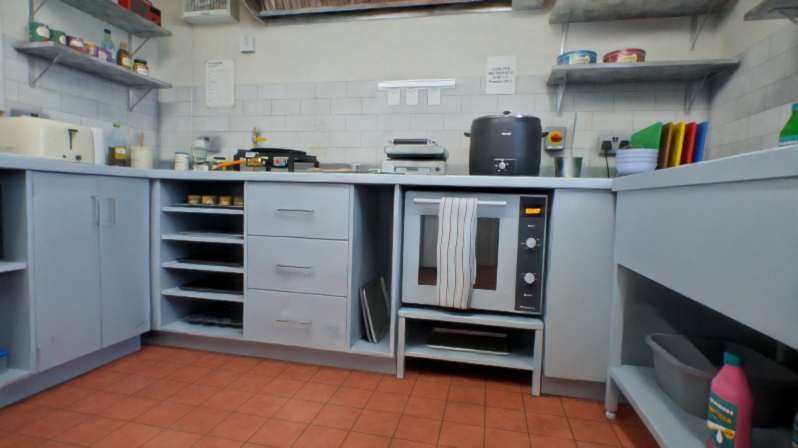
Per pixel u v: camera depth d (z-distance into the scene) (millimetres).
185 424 1395
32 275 1488
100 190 1733
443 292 1705
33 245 1487
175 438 1314
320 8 2369
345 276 1804
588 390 1668
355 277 1852
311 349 1926
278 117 2568
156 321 2034
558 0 1942
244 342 2002
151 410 1477
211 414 1463
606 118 2163
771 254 656
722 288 788
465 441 1348
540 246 1685
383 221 2299
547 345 1635
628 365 1525
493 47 2266
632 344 1567
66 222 1599
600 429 1446
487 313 1791
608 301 1576
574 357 1615
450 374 1862
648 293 1544
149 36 2482
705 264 853
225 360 1938
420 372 1874
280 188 1848
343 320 1818
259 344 1984
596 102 2169
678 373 1200
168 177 1943
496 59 2263
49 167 1505
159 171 1952
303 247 1840
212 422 1412
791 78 1495
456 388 1726
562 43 2183
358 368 1880
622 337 1496
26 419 1394
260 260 1890
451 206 1680
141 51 2607
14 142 1699
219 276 2422
